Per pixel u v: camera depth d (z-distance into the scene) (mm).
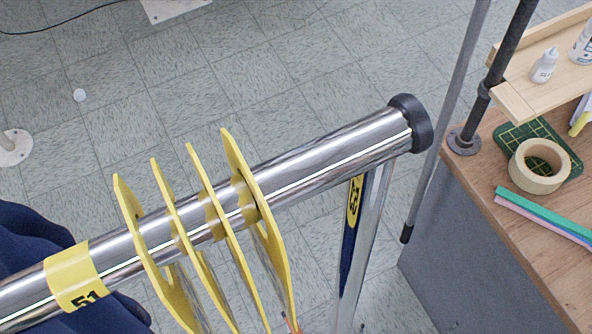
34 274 279
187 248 268
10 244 568
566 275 1039
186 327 307
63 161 2240
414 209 1372
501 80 1005
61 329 566
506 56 921
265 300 1932
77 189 2174
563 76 992
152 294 1953
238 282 1967
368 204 381
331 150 311
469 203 1247
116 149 2263
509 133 1197
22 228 658
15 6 2693
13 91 2429
